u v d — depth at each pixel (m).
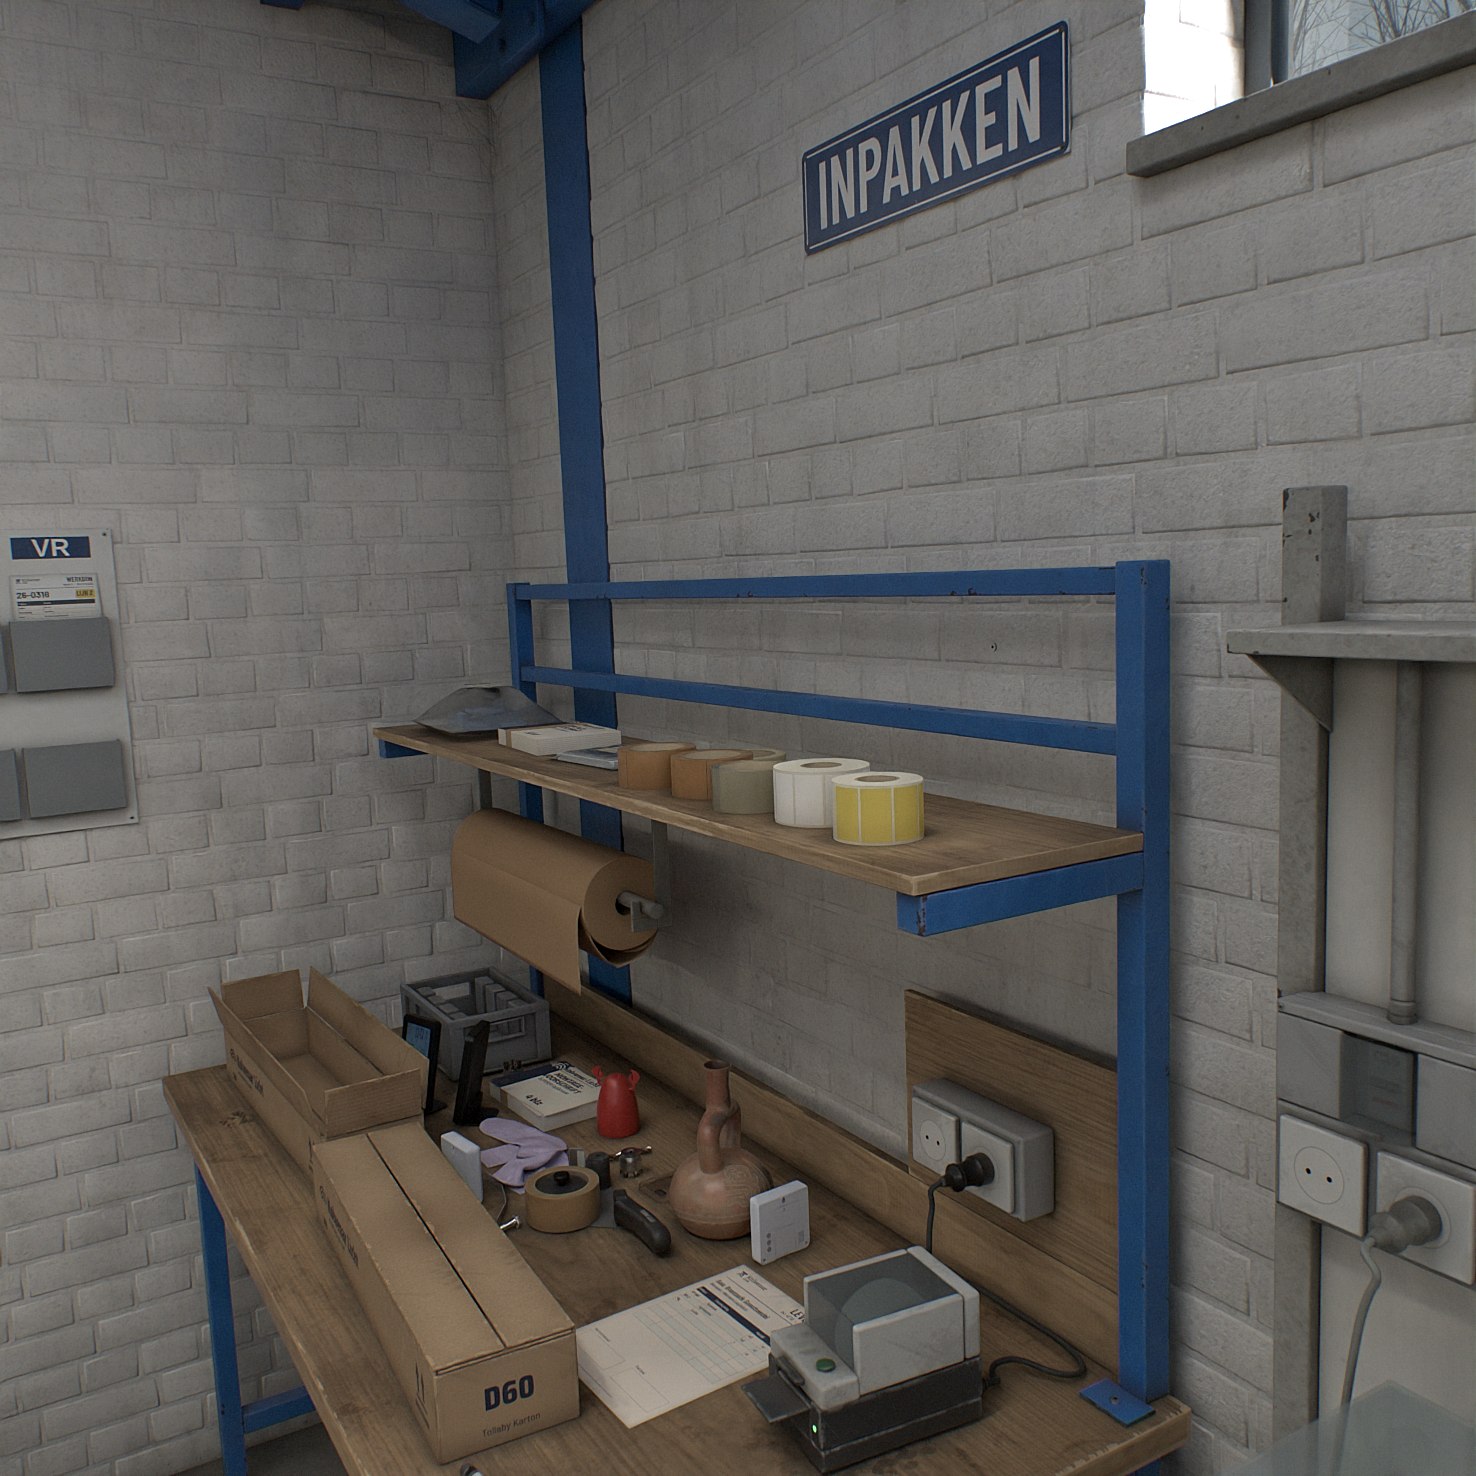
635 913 2.040
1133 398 1.446
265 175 2.645
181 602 2.632
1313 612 1.195
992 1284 1.698
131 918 2.637
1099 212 1.459
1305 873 1.228
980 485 1.666
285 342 2.691
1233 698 1.369
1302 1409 1.290
